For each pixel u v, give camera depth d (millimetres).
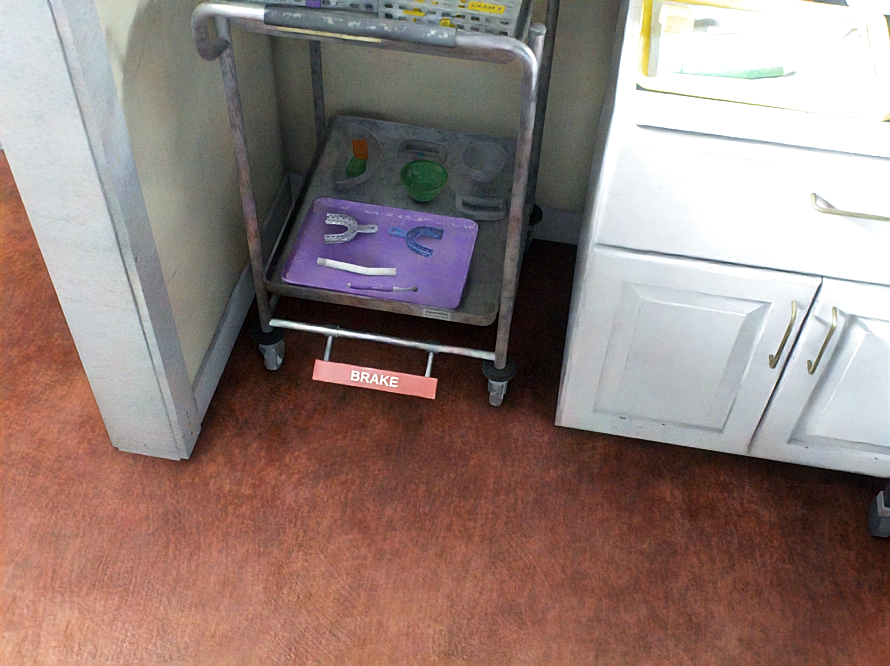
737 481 1963
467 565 1826
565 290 2288
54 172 1435
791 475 1977
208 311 1991
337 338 2172
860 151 1325
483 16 1448
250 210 1762
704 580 1821
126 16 1442
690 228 1490
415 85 2150
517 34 1476
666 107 1327
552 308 2250
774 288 1548
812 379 1682
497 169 2073
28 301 2214
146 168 1591
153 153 1609
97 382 1805
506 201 2053
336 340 2168
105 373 1780
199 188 1837
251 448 1978
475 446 1998
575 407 1845
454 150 2182
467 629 1745
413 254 1961
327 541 1849
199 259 1894
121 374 1774
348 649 1715
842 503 1938
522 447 2000
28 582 1777
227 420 2020
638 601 1790
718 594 1804
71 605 1751
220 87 1866
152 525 1859
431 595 1785
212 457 1961
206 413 2030
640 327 1663
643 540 1871
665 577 1823
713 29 1418
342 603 1770
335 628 1739
